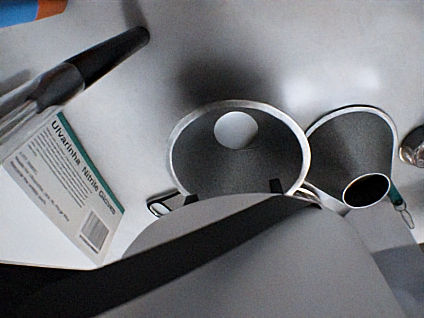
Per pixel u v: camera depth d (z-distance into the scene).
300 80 0.141
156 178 0.206
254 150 0.170
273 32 0.126
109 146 0.189
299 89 0.145
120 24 0.129
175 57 0.140
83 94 0.161
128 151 0.190
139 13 0.125
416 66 0.124
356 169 0.135
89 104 0.166
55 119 0.163
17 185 0.126
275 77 0.142
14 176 0.124
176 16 0.125
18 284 0.769
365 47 0.123
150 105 0.162
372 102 0.144
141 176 0.206
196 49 0.136
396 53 0.122
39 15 0.101
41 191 0.143
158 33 0.132
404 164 0.172
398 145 0.161
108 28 0.131
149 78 0.150
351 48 0.125
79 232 0.171
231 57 0.137
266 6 0.117
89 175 0.194
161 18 0.126
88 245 0.177
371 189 0.164
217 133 0.172
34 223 0.152
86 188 0.188
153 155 0.190
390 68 0.128
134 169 0.202
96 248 0.186
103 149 0.191
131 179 0.210
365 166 0.133
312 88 0.144
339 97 0.145
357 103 0.146
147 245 0.053
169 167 0.142
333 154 0.147
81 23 0.129
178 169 0.147
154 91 0.156
